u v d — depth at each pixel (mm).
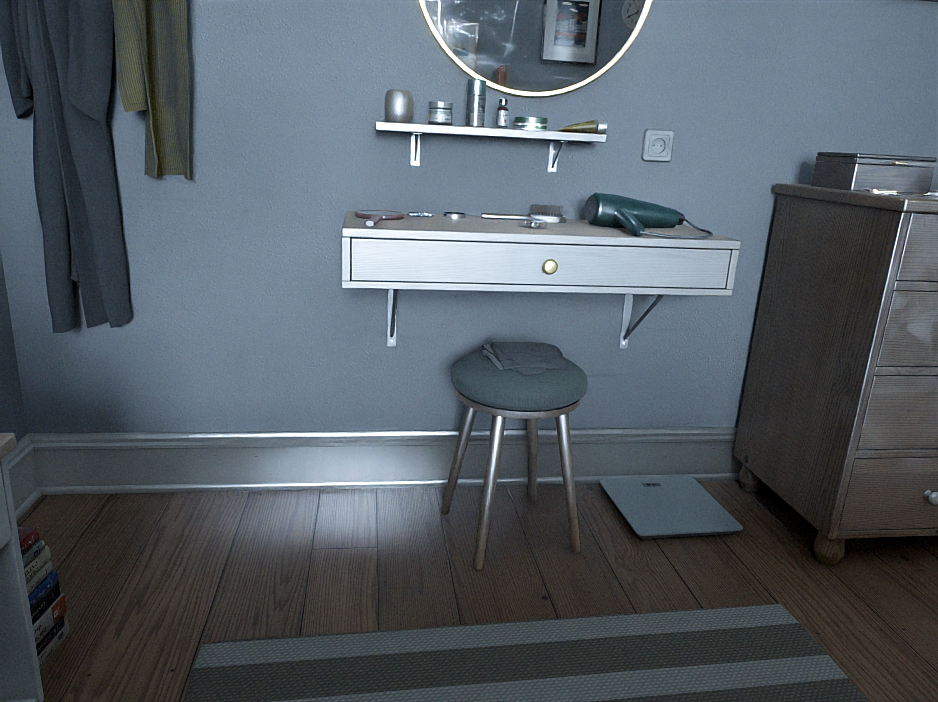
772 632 1465
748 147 1870
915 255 1483
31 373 1783
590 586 1595
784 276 1858
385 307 1861
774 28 1787
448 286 1524
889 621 1529
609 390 2025
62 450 1837
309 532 1751
